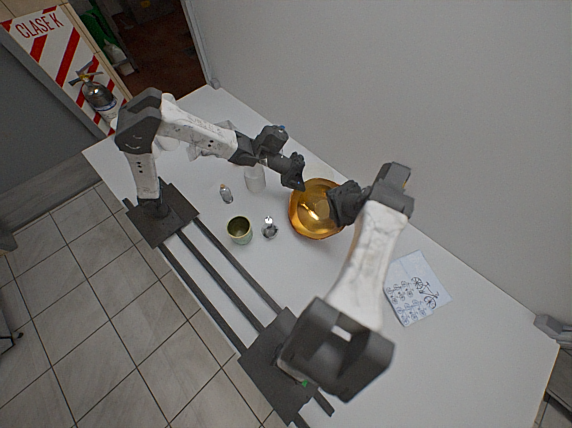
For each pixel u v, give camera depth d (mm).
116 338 1257
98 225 1579
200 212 811
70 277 1411
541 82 360
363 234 290
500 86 397
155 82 2340
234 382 1168
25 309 1324
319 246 753
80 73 1098
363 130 677
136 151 467
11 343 1132
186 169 901
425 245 757
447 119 493
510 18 341
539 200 467
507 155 456
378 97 574
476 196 558
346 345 263
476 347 620
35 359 1209
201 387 1157
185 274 688
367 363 208
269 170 901
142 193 616
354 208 456
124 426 1085
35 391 1146
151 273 1425
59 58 1072
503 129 434
